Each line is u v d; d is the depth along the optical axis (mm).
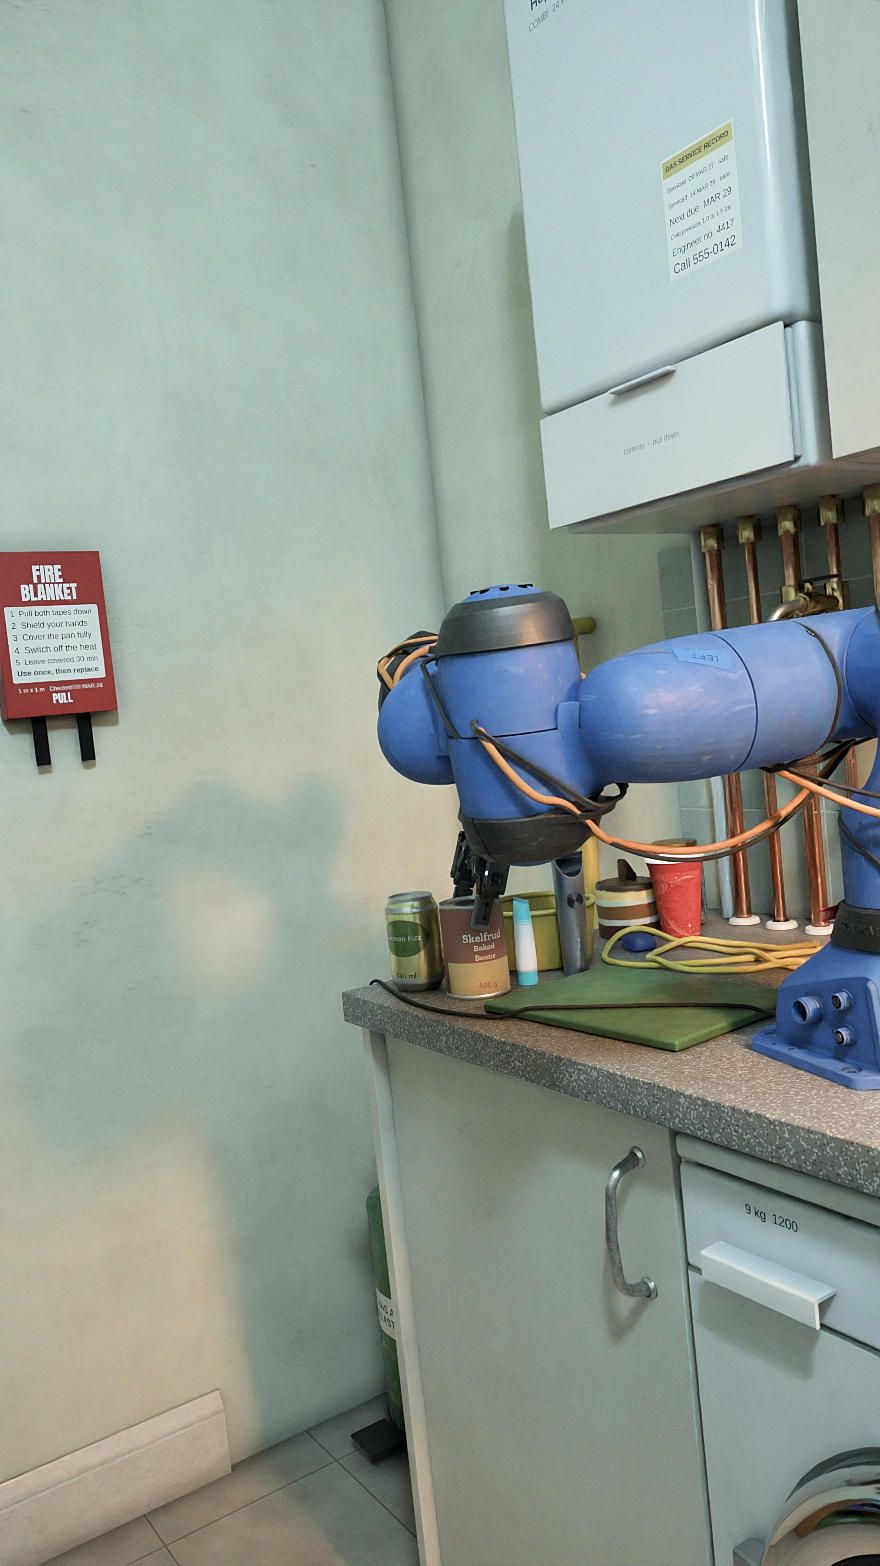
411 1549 1783
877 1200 893
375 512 2192
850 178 1097
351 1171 2164
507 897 1605
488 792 896
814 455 1235
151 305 1953
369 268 2185
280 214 2084
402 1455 2011
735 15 1208
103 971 1908
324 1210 2133
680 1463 1121
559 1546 1306
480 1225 1359
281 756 2085
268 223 2071
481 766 892
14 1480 1825
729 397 1275
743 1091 981
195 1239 1996
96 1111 1902
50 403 1861
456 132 2072
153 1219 1955
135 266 1938
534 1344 1298
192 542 1993
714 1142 974
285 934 2089
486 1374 1388
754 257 1226
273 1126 2076
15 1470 1831
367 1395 2183
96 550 1902
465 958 1375
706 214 1269
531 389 1992
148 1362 1950
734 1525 1065
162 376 1963
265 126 2068
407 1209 1495
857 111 1083
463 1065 1347
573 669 900
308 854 2115
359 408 2173
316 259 2124
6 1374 1824
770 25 1196
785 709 871
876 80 1064
